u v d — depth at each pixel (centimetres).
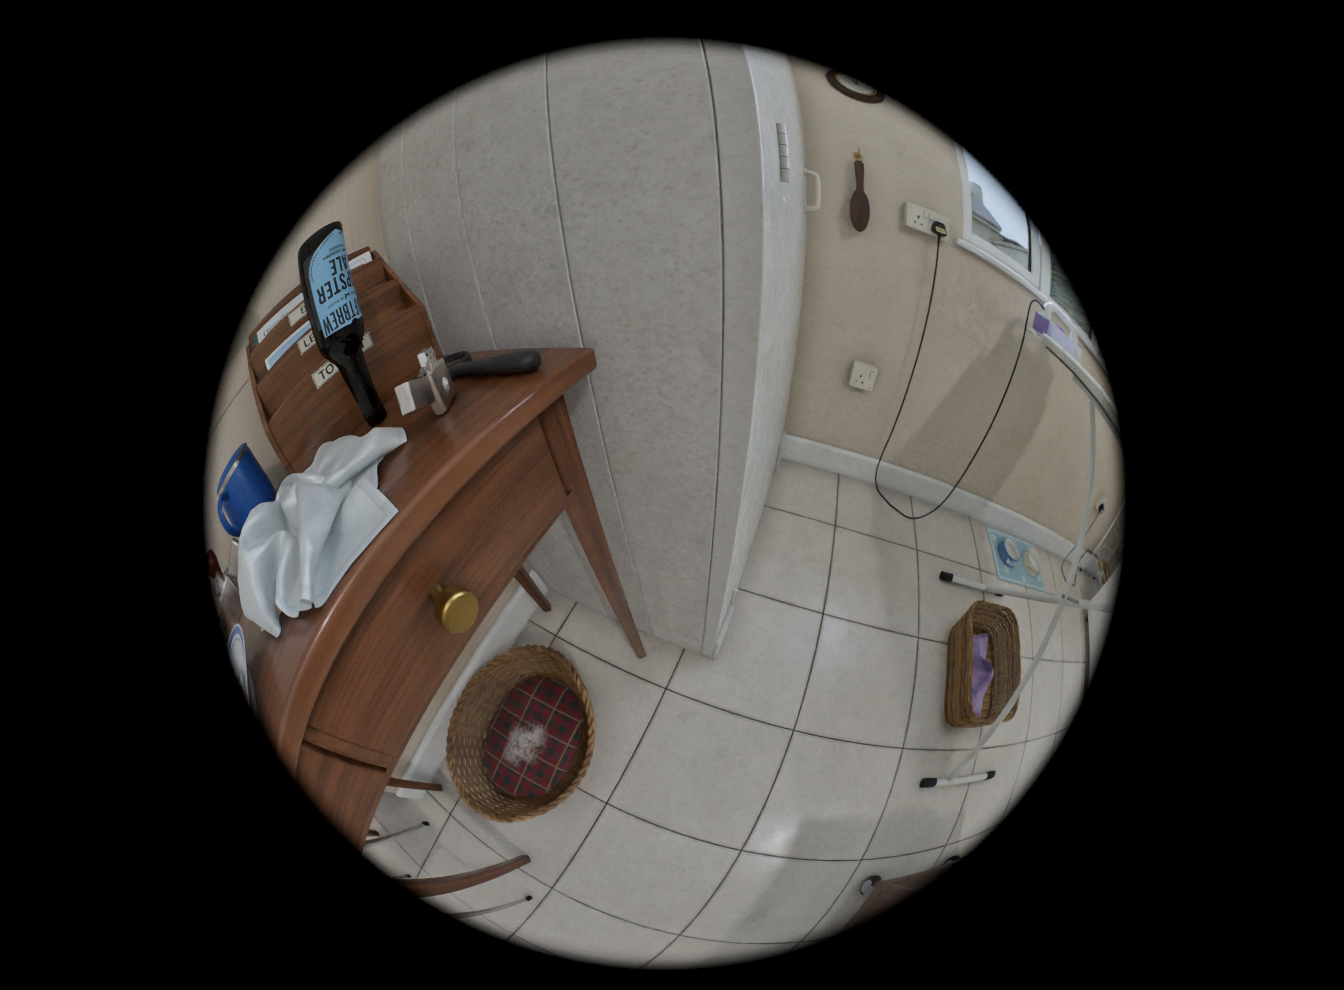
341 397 21.2
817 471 125.6
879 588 87.7
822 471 125.4
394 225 21.7
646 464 37.9
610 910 29.7
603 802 55.0
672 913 29.3
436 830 39.3
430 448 18.1
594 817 51.8
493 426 19.2
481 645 73.6
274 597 8.4
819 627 82.7
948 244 44.7
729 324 22.4
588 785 58.1
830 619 83.8
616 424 35.3
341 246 9.9
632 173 15.2
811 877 32.4
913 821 34.6
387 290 23.3
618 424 35.2
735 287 20.0
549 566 81.4
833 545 101.1
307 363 17.0
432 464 16.7
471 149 13.3
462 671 68.1
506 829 46.0
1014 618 54.5
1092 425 18.6
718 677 76.8
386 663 15.1
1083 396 31.9
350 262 18.9
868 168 40.8
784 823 46.9
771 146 13.0
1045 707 32.7
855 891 22.8
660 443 34.6
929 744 50.4
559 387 24.0
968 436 83.0
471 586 22.8
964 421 80.7
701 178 14.3
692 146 12.3
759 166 12.2
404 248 25.0
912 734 54.6
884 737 56.8
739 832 47.2
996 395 66.1
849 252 66.2
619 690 76.0
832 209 58.1
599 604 85.4
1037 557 74.1
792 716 66.9
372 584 12.6
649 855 44.1
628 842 46.9
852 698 66.9
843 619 83.2
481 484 21.9
